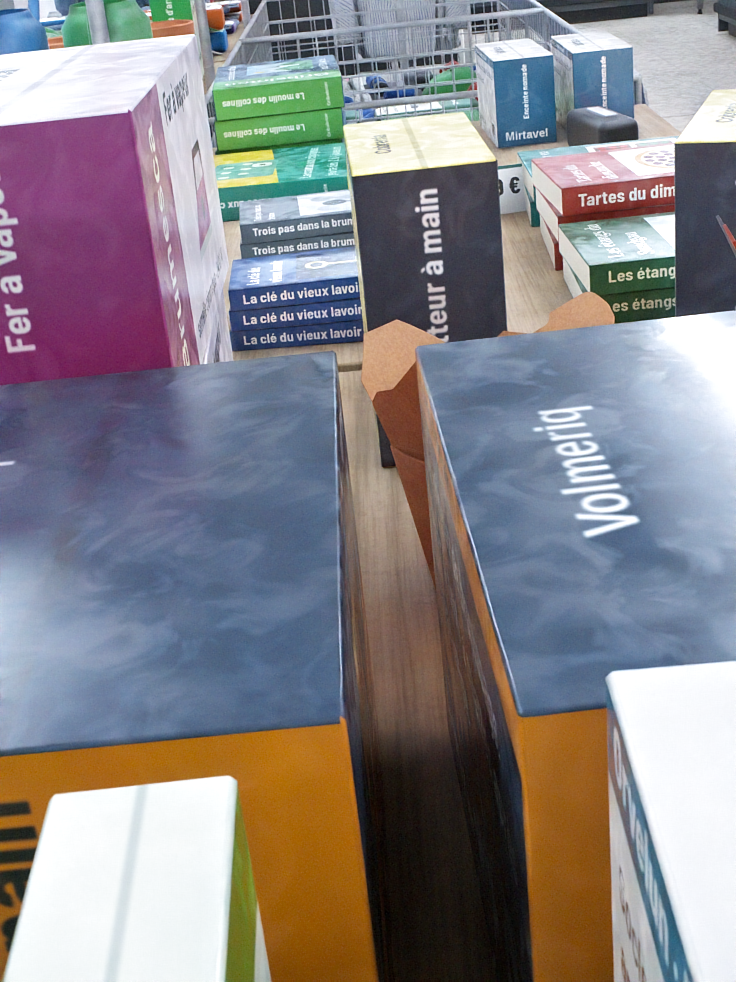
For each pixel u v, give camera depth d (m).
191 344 0.749
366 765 0.477
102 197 0.643
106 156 0.635
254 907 0.295
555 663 0.371
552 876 0.374
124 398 0.598
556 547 0.432
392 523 0.938
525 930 0.398
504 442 0.512
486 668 0.431
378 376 0.816
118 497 0.501
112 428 0.566
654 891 0.247
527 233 1.602
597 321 0.806
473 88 3.431
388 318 0.975
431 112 2.888
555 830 0.368
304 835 0.373
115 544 0.465
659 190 1.411
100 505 0.496
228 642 0.398
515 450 0.504
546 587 0.409
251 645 0.396
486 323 0.980
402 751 0.698
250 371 0.614
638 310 1.269
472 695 0.506
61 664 0.396
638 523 0.441
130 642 0.404
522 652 0.378
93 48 0.887
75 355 0.675
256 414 0.564
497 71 2.020
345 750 0.362
